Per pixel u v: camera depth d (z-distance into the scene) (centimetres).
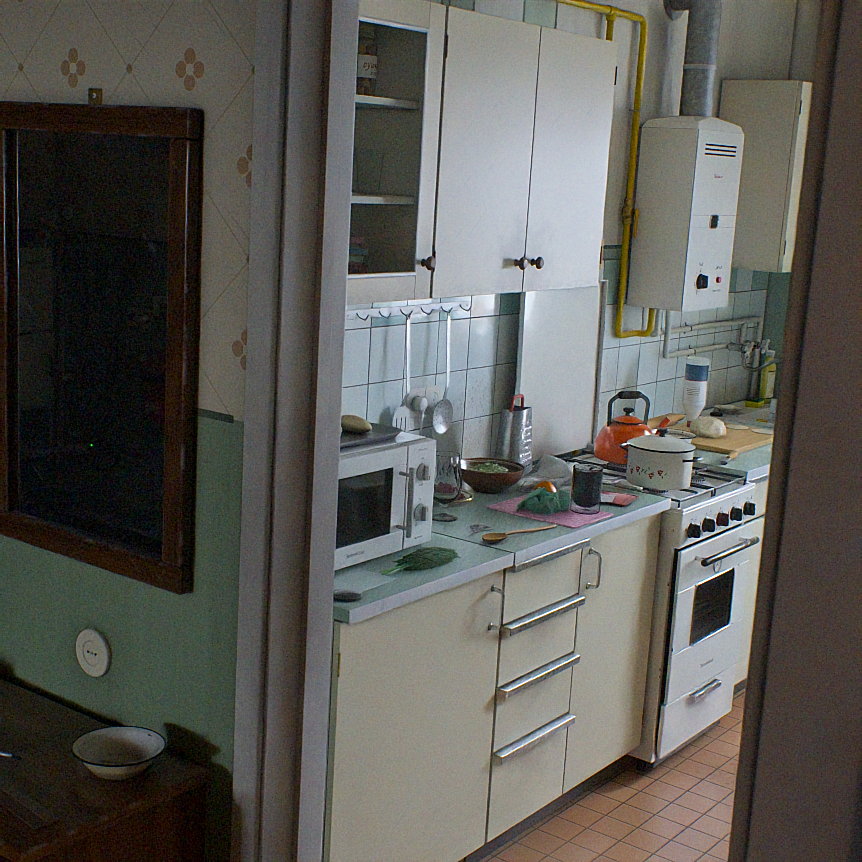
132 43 204.2
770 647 71.8
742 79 512.1
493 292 345.2
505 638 326.2
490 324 401.8
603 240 436.3
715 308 524.4
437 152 317.0
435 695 305.6
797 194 491.6
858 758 69.6
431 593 293.3
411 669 296.2
